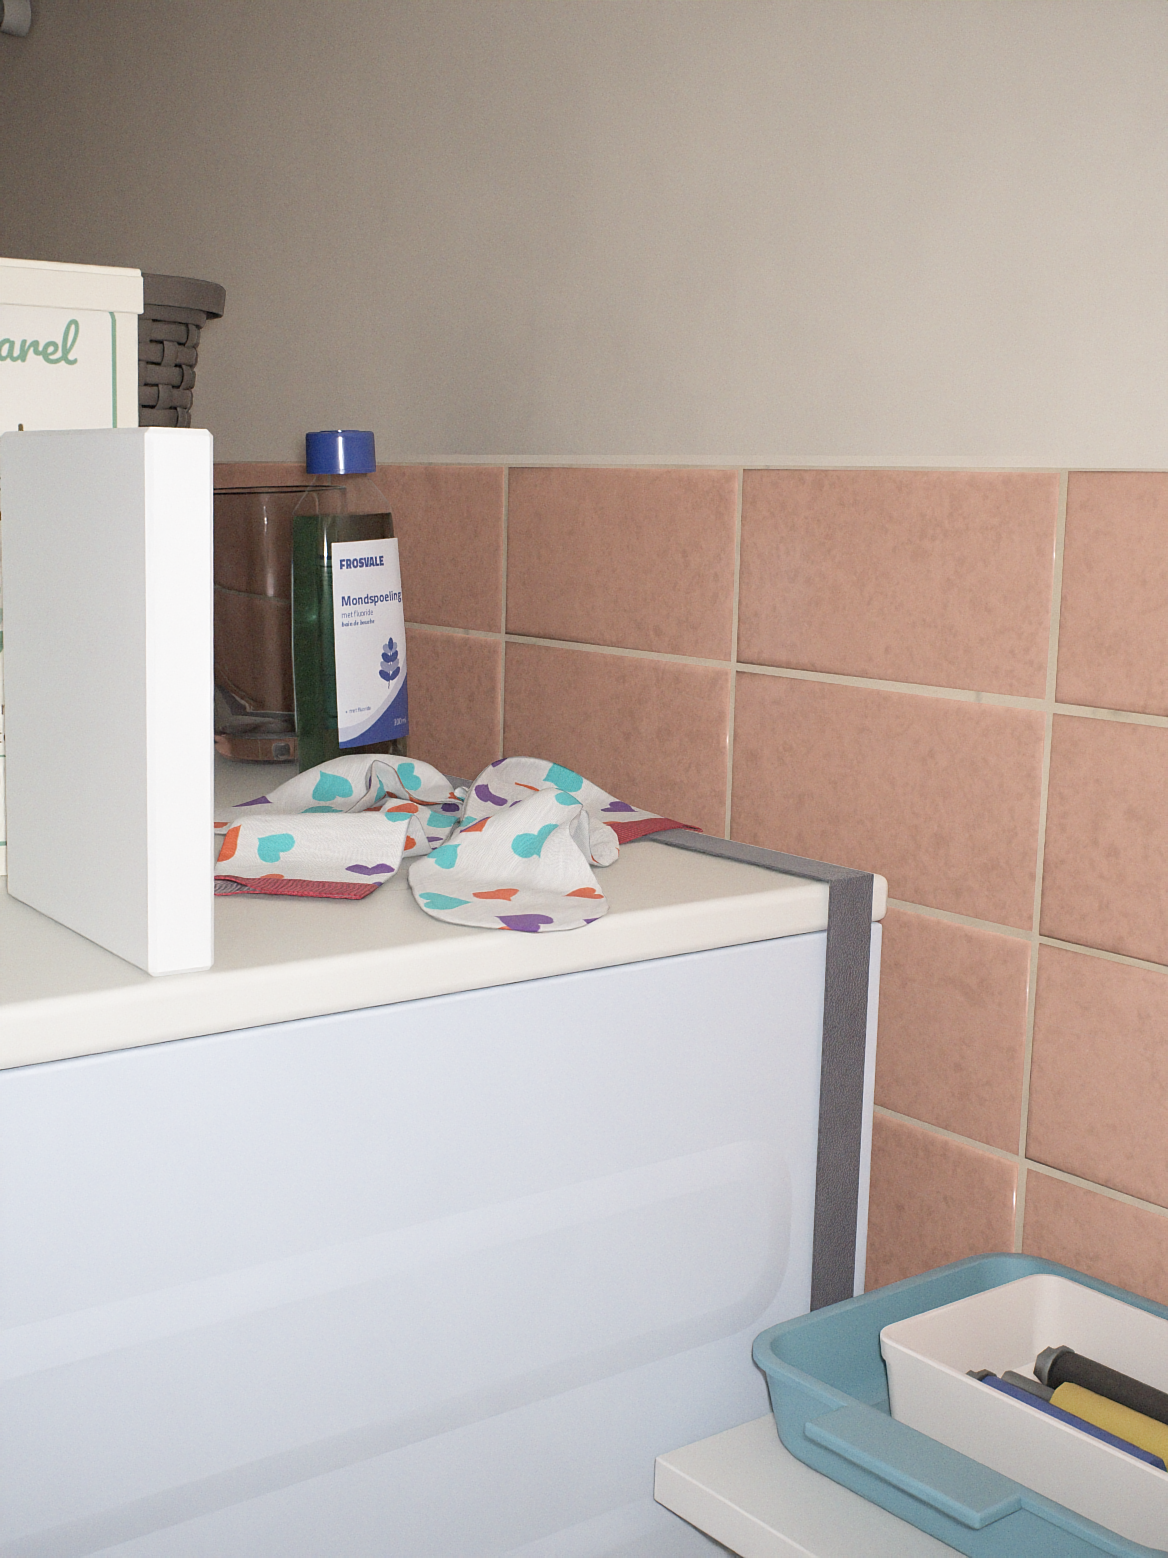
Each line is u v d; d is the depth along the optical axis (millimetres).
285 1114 628
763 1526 694
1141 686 796
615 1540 745
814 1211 795
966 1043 884
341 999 636
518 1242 695
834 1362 775
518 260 1122
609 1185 721
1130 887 807
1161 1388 765
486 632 1162
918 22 875
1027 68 829
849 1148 799
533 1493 718
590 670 1083
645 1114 729
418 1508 685
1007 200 843
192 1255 613
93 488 614
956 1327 776
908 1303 803
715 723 1004
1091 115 805
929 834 894
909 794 901
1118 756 808
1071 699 825
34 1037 570
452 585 1185
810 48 928
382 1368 664
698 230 1000
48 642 657
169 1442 614
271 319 1351
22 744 685
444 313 1185
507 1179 691
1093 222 808
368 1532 672
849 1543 682
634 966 716
